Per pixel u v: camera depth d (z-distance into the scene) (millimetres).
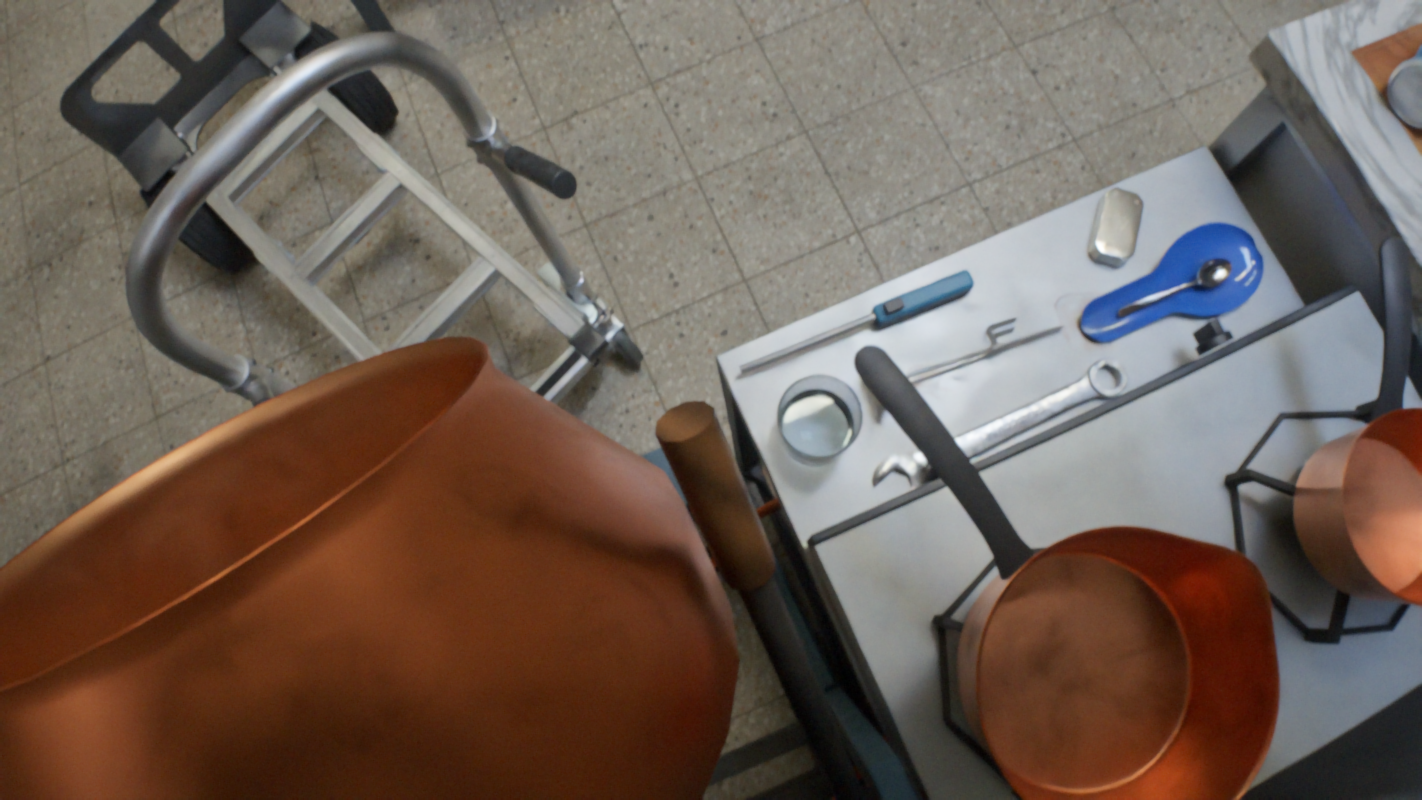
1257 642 558
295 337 1685
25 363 1722
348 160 1774
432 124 1778
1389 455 669
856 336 859
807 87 1737
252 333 1695
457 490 357
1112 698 642
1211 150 893
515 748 312
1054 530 719
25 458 1669
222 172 658
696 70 1765
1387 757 685
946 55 1734
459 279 1391
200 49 1880
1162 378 743
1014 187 1654
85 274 1761
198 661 285
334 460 635
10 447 1677
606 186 1715
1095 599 661
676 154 1721
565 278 1307
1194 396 737
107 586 534
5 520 1639
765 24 1779
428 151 1766
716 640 435
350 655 302
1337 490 599
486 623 331
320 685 294
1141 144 1659
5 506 1647
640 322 1642
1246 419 729
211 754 277
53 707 275
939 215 1651
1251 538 704
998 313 855
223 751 278
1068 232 870
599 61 1785
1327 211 797
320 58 671
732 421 1078
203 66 1514
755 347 864
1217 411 732
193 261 1745
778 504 1051
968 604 710
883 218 1657
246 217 1492
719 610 458
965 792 675
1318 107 718
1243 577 566
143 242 650
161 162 1484
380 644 308
